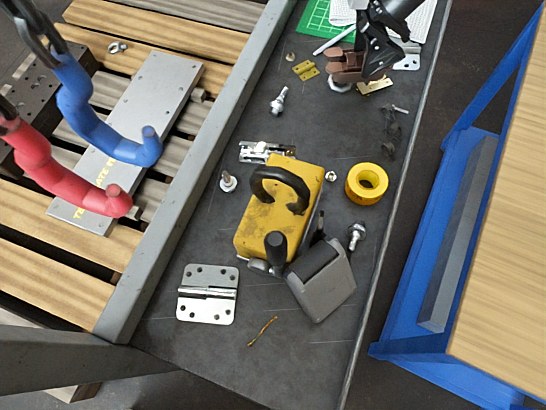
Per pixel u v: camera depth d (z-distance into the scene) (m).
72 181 0.238
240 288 0.551
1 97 0.159
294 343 0.515
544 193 0.601
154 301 0.552
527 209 0.592
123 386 1.076
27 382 0.335
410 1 0.503
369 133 0.647
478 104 1.069
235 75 0.657
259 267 0.499
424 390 1.019
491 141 1.040
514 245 0.570
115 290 0.512
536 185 0.608
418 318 0.948
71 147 1.438
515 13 1.564
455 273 0.898
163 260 0.551
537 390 0.490
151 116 1.212
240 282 0.555
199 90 1.285
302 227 0.496
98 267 1.230
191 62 1.298
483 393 0.878
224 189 0.594
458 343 0.519
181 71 1.284
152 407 1.048
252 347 0.517
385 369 1.047
